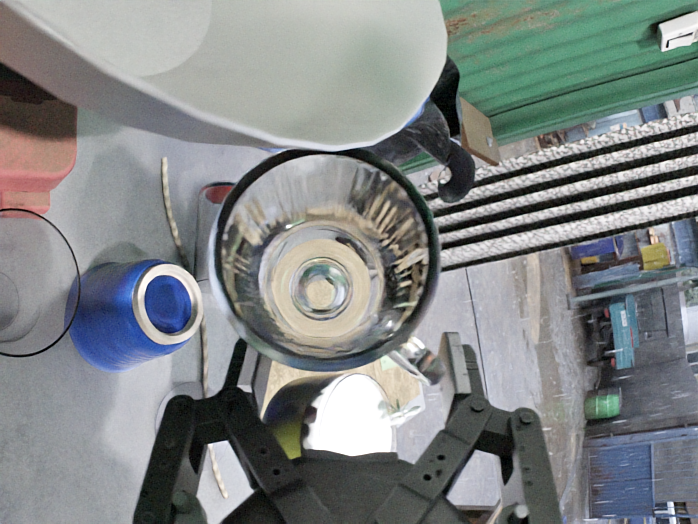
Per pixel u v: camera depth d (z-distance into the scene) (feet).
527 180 3.342
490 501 9.630
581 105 3.027
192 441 0.538
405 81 0.619
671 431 18.543
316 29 0.681
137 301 0.845
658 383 25.431
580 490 20.036
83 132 1.053
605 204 3.066
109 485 0.934
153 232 1.206
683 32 1.967
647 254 23.180
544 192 3.205
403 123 0.505
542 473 0.456
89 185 1.056
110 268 0.968
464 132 2.855
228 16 0.664
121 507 0.941
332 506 0.432
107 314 0.872
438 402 8.231
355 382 0.909
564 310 20.999
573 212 3.226
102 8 0.488
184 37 0.607
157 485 0.431
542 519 0.408
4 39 0.208
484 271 11.644
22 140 0.766
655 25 2.075
